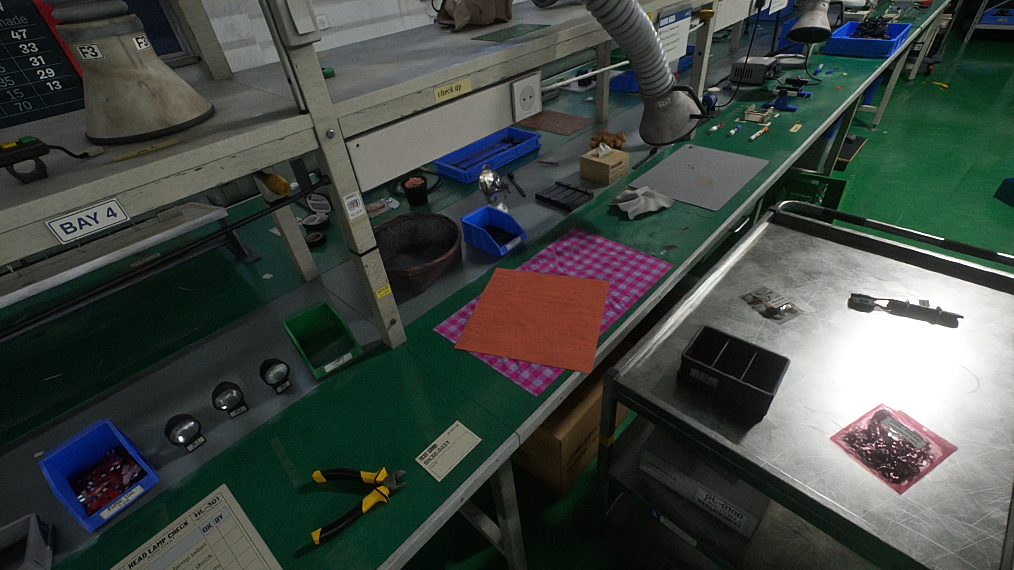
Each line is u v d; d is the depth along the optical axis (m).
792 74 2.279
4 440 0.885
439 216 1.252
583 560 1.358
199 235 1.473
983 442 0.720
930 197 2.756
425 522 0.694
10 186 0.540
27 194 0.516
